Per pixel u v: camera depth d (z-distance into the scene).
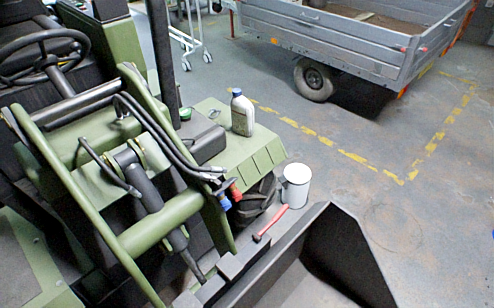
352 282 1.449
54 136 0.917
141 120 0.867
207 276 1.189
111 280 1.055
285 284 1.507
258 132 1.454
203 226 1.353
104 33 1.322
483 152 2.318
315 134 2.491
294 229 1.189
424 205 1.948
